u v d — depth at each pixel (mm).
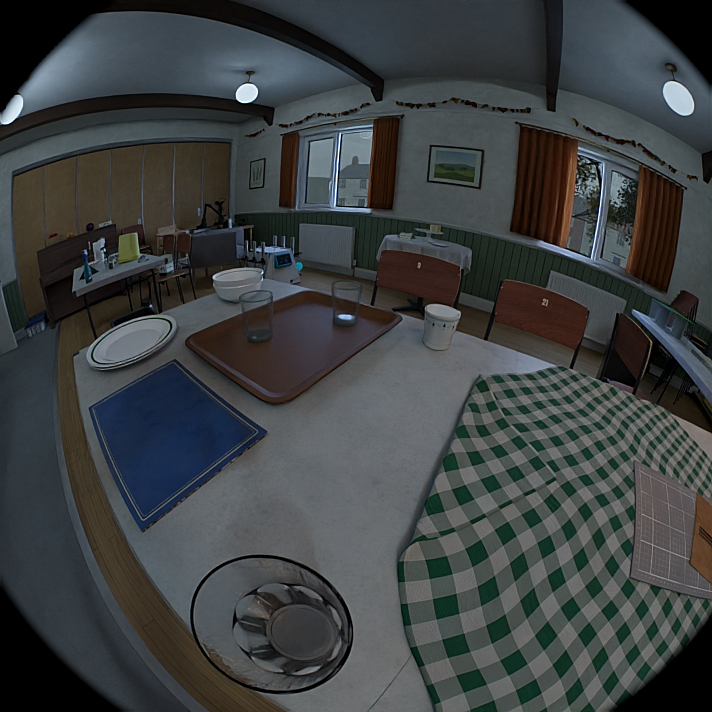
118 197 2611
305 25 1113
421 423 388
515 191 2322
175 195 3559
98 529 558
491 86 1841
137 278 3534
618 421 381
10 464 445
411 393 449
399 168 2935
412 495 281
